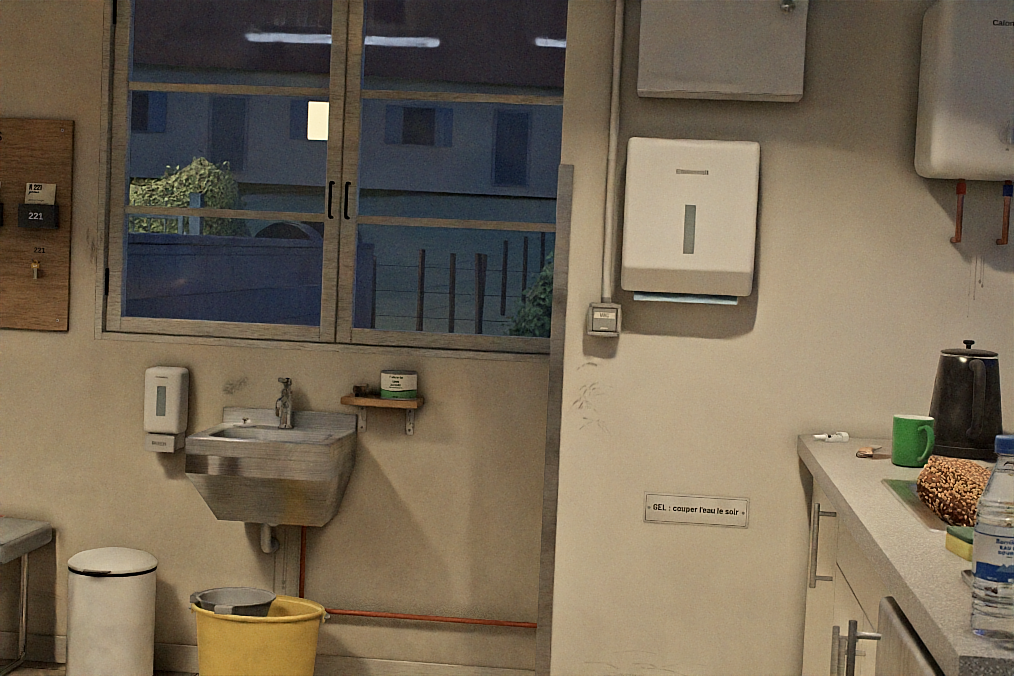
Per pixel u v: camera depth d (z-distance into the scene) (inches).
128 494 179.17
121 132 177.86
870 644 96.53
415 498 175.57
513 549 174.70
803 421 137.32
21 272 178.40
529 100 172.93
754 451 137.93
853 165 135.61
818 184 136.02
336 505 173.83
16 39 177.56
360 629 177.12
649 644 139.91
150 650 172.39
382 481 175.87
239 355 176.83
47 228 176.42
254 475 162.92
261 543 174.08
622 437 139.12
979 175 126.81
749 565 138.54
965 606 70.10
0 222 177.60
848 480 109.18
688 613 139.37
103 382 178.74
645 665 140.05
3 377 180.00
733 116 136.48
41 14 177.08
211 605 166.50
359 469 176.08
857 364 136.53
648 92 133.07
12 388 179.96
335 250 175.96
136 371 178.24
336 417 175.46
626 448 139.14
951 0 124.20
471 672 175.61
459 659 176.07
